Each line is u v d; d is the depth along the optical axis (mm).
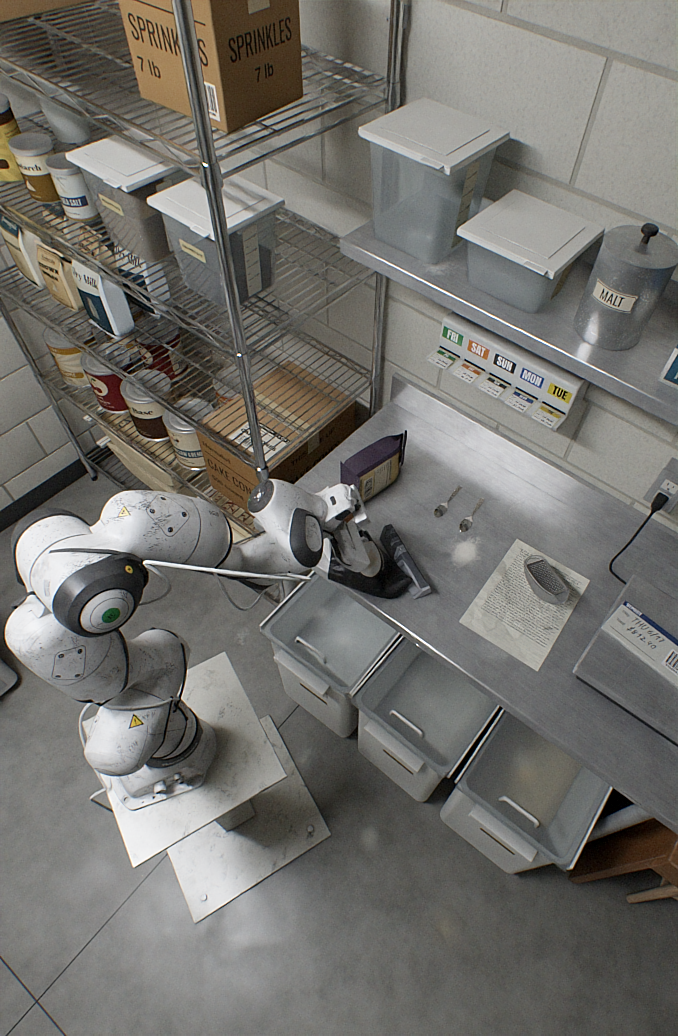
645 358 1018
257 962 1743
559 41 969
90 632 758
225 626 2319
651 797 1217
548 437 1537
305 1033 1662
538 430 1542
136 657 945
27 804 1925
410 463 1666
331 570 1411
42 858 1845
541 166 1111
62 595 730
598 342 1017
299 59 1016
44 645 788
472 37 1041
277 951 1761
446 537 1536
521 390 1375
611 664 1288
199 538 872
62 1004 1657
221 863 1864
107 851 1869
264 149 1489
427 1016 1704
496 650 1371
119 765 948
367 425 1735
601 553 1545
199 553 885
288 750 2080
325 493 1199
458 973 1765
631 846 1574
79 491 2619
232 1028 1656
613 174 1046
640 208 1055
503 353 1338
